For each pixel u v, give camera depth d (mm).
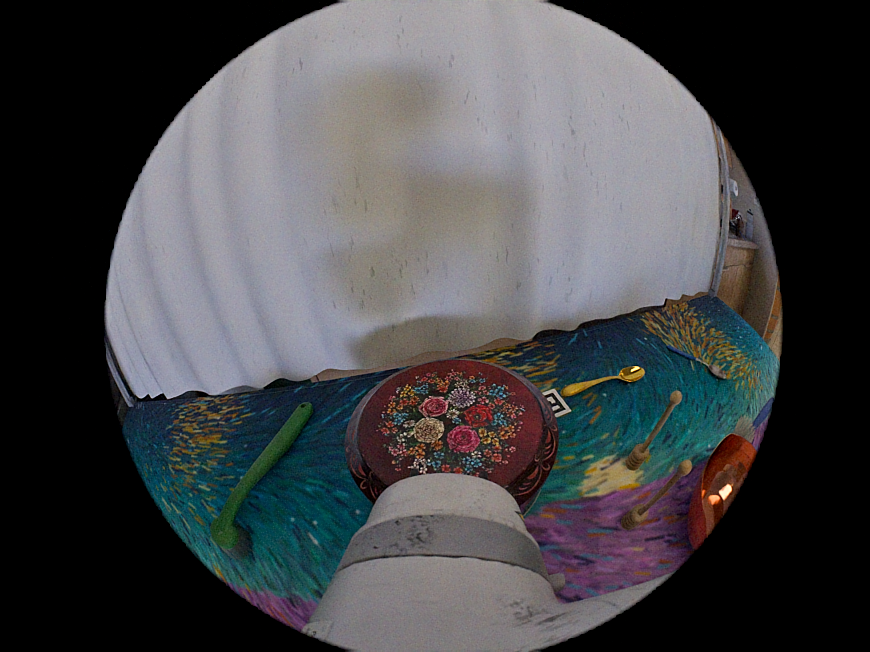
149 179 165
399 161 294
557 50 216
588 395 330
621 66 221
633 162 324
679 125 293
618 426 281
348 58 198
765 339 1231
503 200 338
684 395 290
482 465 194
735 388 260
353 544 72
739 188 899
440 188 310
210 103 164
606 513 195
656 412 282
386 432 227
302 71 190
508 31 195
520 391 255
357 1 131
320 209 289
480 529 71
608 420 291
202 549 131
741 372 280
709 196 376
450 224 334
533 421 224
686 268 465
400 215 328
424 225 338
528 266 377
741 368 287
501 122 281
